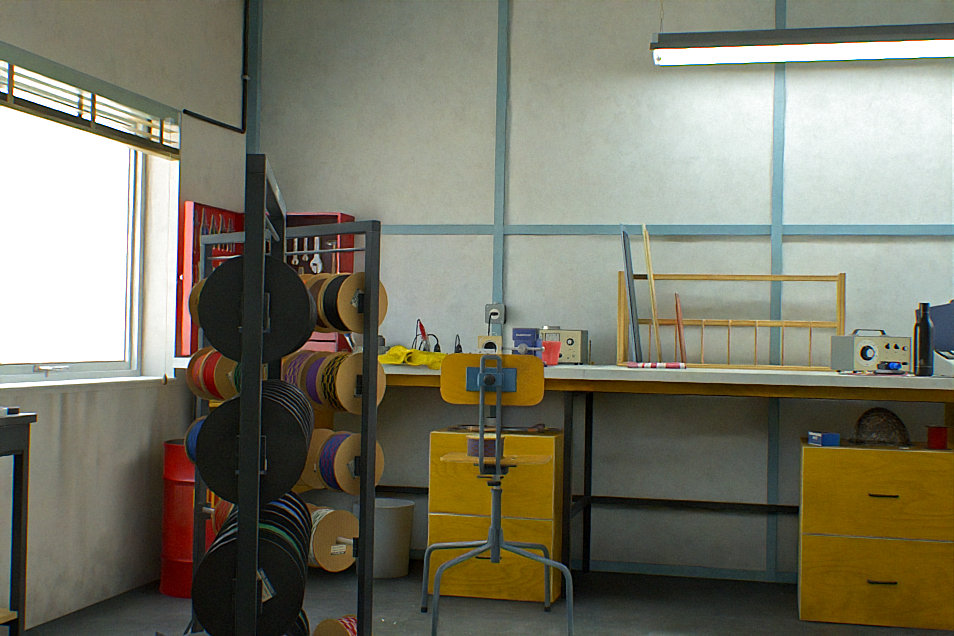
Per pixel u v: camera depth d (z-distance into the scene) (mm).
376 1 5781
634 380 4667
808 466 4573
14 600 3407
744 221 5377
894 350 4848
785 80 5349
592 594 4972
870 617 4513
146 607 4575
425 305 5699
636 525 5460
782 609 4765
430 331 5692
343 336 5640
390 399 5730
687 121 5441
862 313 5258
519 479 4820
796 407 5313
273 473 1633
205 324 1625
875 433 4661
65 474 4419
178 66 5196
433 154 5704
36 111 4188
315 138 5838
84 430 4536
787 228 5317
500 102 5616
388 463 5726
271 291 1635
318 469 2788
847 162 5283
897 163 5237
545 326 5370
